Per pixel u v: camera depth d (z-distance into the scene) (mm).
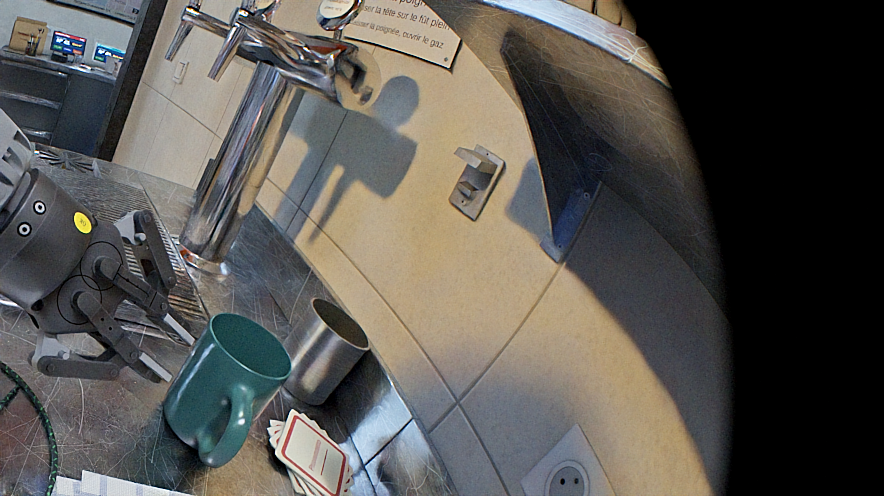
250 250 757
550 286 220
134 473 364
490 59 159
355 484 419
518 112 218
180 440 402
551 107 127
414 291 411
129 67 1528
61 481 336
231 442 317
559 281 208
